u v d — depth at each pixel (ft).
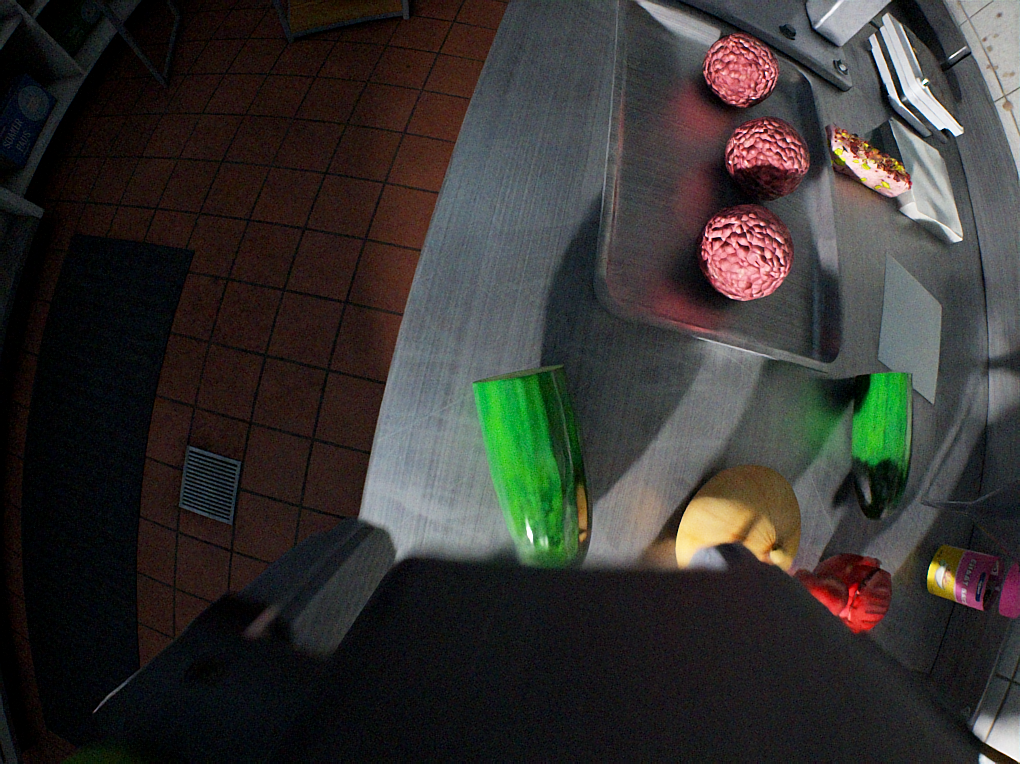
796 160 0.701
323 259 3.604
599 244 0.733
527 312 0.791
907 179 0.883
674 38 0.885
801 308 0.871
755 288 0.714
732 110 0.888
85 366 3.161
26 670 2.664
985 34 0.829
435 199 3.775
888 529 0.901
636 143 0.836
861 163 0.875
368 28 3.796
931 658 0.933
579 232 0.816
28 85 2.279
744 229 0.669
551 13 0.853
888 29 0.919
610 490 0.792
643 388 0.813
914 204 0.926
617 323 0.814
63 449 3.057
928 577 0.881
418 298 0.766
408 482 0.744
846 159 0.881
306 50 3.683
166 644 3.117
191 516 3.284
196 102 3.476
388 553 0.317
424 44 3.870
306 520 3.448
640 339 0.819
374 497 0.734
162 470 3.266
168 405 3.315
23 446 2.965
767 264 0.669
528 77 0.828
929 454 0.945
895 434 0.735
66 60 2.538
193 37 3.485
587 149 0.832
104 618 2.995
